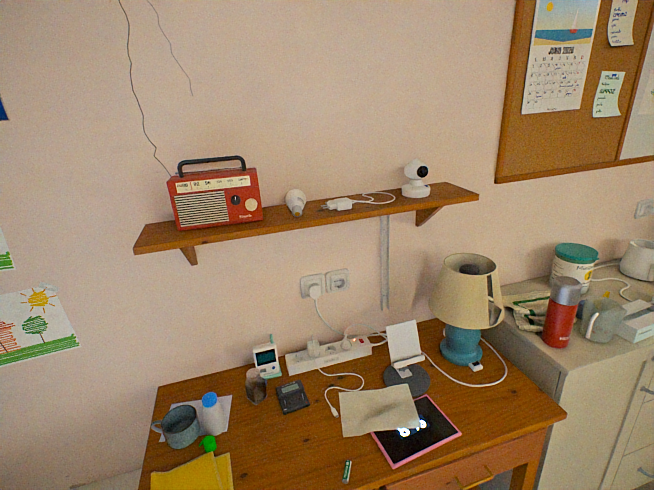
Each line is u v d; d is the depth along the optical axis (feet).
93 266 3.130
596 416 3.834
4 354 3.171
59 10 2.472
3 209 2.788
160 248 2.693
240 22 2.806
